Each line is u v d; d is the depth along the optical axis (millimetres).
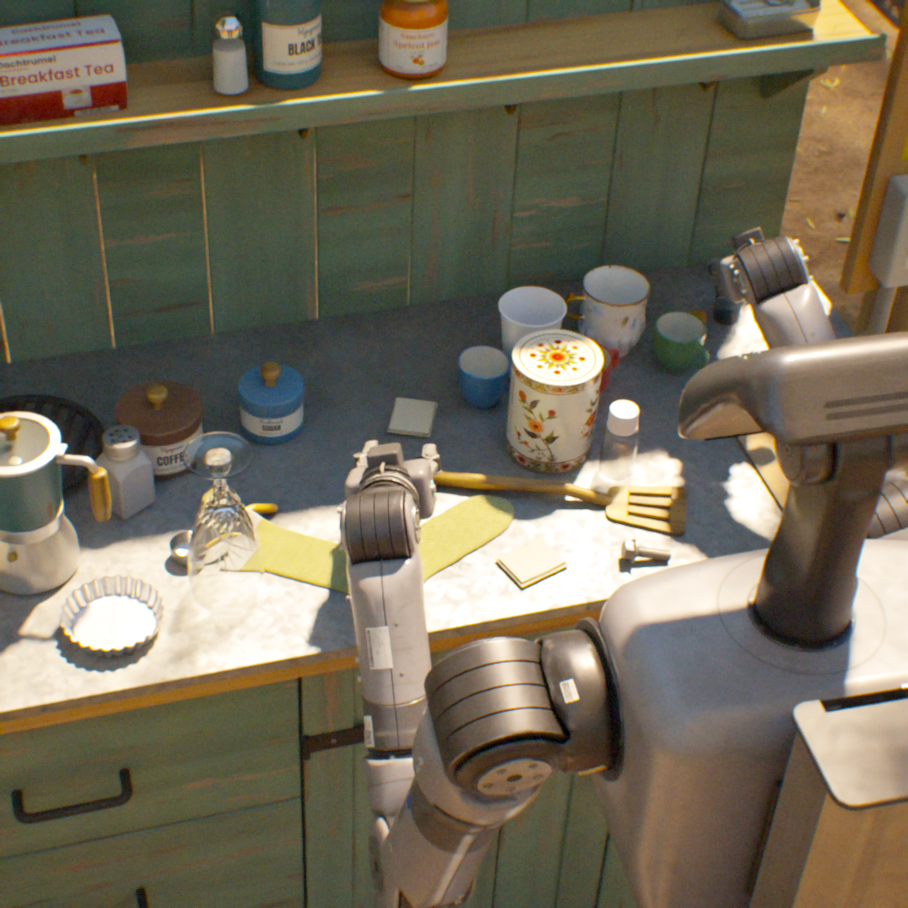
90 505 1872
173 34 1837
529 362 1877
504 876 2119
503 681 1280
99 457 1836
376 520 1586
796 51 1897
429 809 1388
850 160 4097
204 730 1775
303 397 2022
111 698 1682
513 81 1822
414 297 2161
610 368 1999
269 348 2091
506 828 2052
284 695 1773
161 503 1878
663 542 1856
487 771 1273
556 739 1280
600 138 2080
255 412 1929
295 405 1933
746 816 1272
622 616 1286
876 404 1132
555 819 2068
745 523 1883
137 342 2089
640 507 1889
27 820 1729
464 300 2177
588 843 2111
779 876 1220
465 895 1565
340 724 1829
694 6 1986
